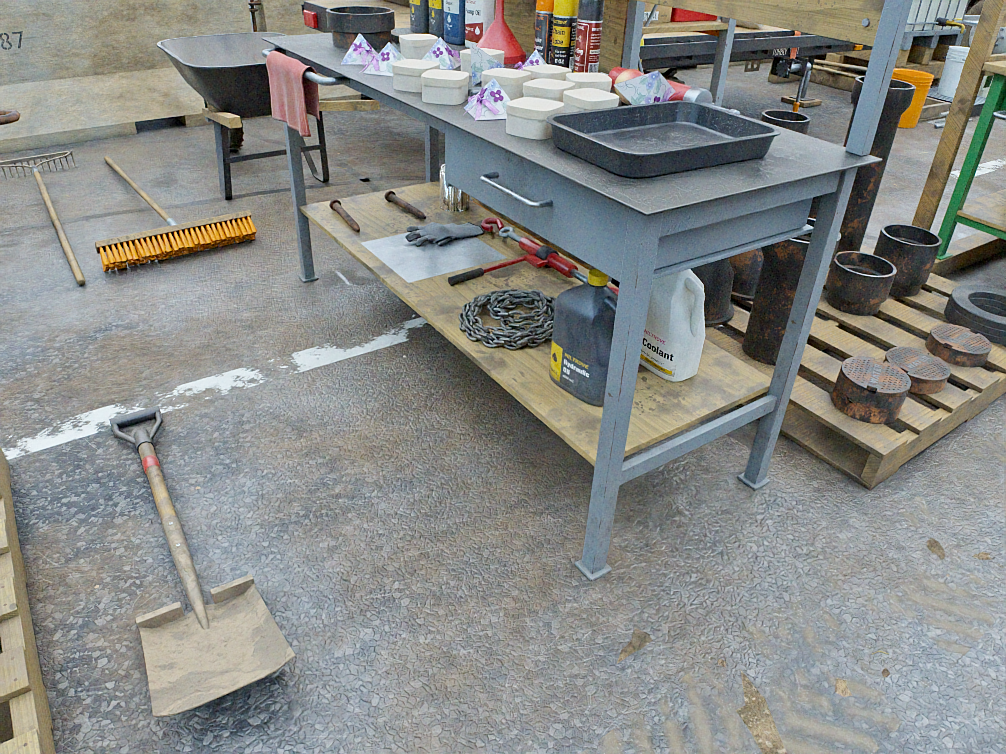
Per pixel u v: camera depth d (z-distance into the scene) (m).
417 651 1.432
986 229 2.803
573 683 1.385
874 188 2.675
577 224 1.305
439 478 1.862
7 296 2.581
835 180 1.428
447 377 2.250
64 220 3.184
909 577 1.634
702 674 1.410
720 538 1.721
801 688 1.388
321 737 1.273
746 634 1.493
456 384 2.220
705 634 1.490
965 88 2.692
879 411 1.900
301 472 1.859
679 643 1.470
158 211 3.023
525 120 1.404
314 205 2.610
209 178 3.700
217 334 2.411
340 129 4.536
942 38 6.244
